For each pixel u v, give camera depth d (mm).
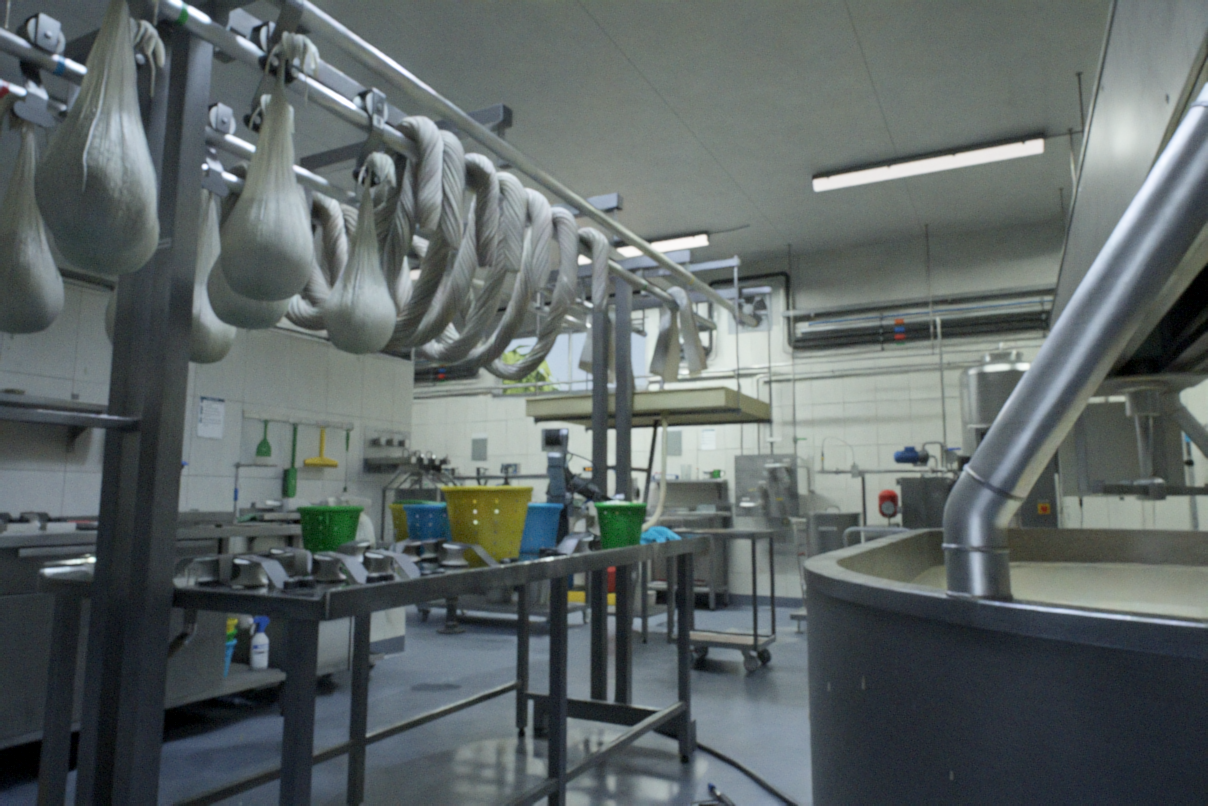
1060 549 3806
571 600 7834
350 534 2289
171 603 1562
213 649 3377
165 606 1550
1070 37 4118
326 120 5048
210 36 1564
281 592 1570
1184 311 3464
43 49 1658
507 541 2285
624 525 2692
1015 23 3999
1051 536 3818
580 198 2444
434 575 1664
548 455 2698
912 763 1079
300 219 1404
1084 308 932
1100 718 861
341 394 4873
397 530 2631
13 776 2881
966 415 5977
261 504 4309
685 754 3047
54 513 3377
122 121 1140
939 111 4903
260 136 1423
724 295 4073
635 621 6652
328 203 2575
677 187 6104
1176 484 3692
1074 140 5288
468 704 3069
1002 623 958
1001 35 4103
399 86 1744
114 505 1593
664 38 4140
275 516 4143
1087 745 870
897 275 7310
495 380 9300
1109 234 1695
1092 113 1824
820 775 1382
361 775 2551
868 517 7179
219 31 1574
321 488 4690
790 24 4015
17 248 1563
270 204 1367
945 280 7114
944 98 4745
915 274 7239
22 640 2733
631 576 3428
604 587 3453
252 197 1374
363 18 3978
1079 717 879
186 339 1622
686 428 8088
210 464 4048
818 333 7583
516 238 2388
